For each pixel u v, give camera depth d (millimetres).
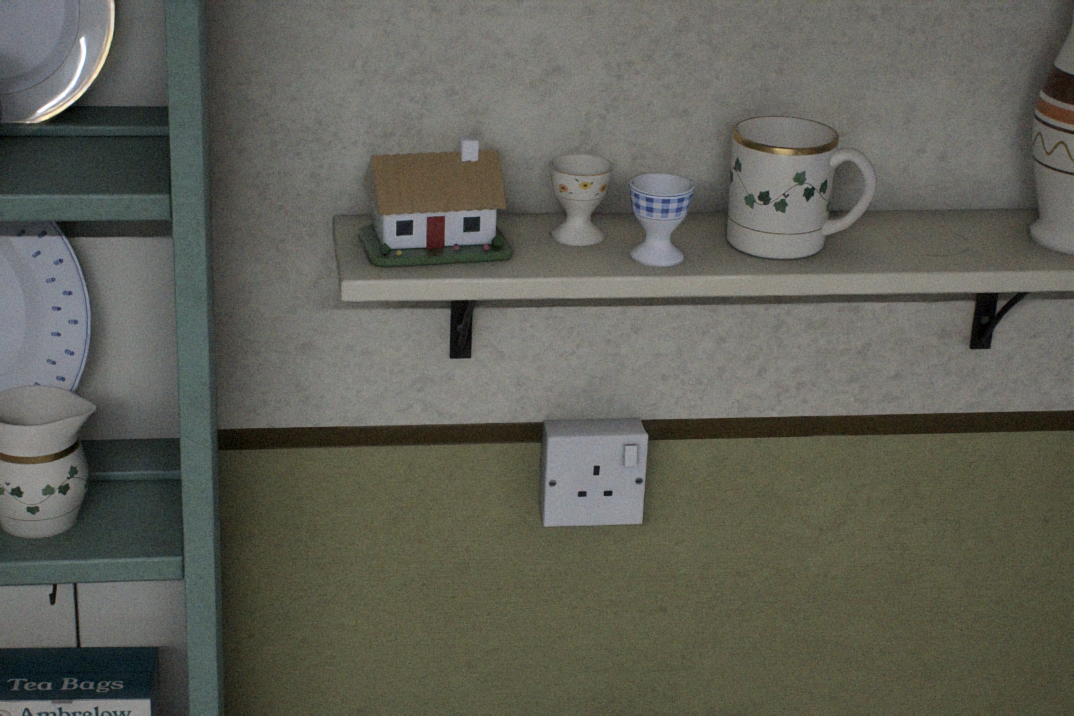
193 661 1514
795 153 1545
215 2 1555
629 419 1747
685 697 1878
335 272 1659
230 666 1800
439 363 1705
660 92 1632
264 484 1730
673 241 1613
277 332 1674
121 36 1524
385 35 1583
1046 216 1631
